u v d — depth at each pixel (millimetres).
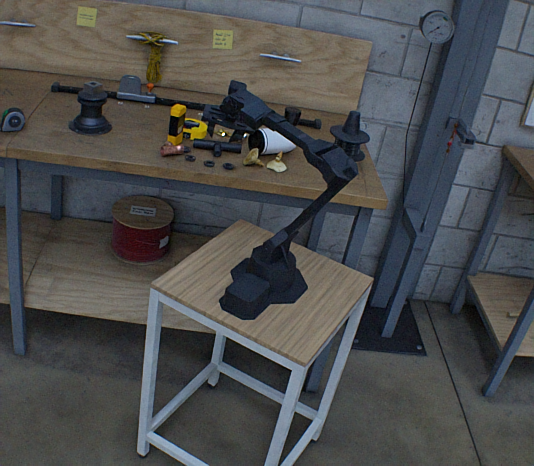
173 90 2511
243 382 2317
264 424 2307
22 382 2252
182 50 2451
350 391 2531
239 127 1748
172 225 2908
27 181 2773
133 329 2626
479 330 3027
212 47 2448
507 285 2967
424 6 2407
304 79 2525
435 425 2431
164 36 2382
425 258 3036
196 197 2836
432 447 2327
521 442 2404
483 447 2357
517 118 2660
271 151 2102
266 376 2529
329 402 2146
